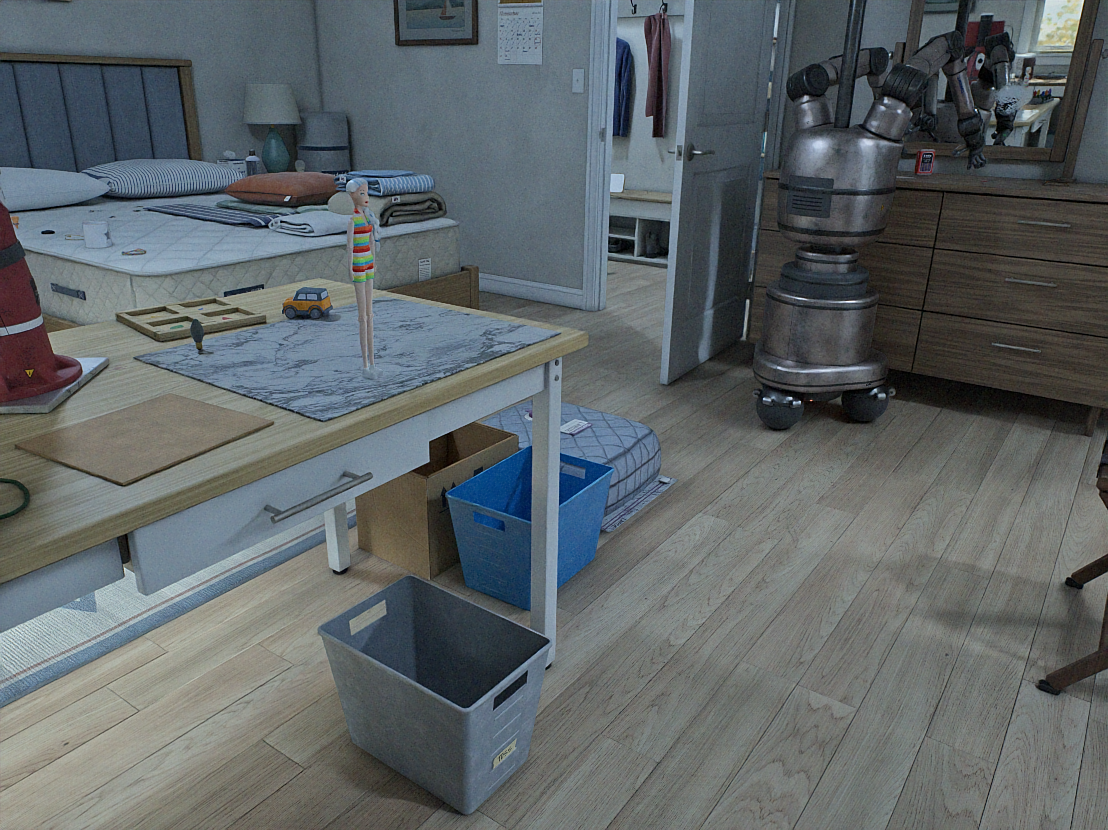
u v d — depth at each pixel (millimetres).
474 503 1958
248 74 5035
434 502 2071
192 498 946
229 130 5015
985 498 2615
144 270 2664
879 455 2913
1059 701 1740
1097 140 3194
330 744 1592
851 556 2273
